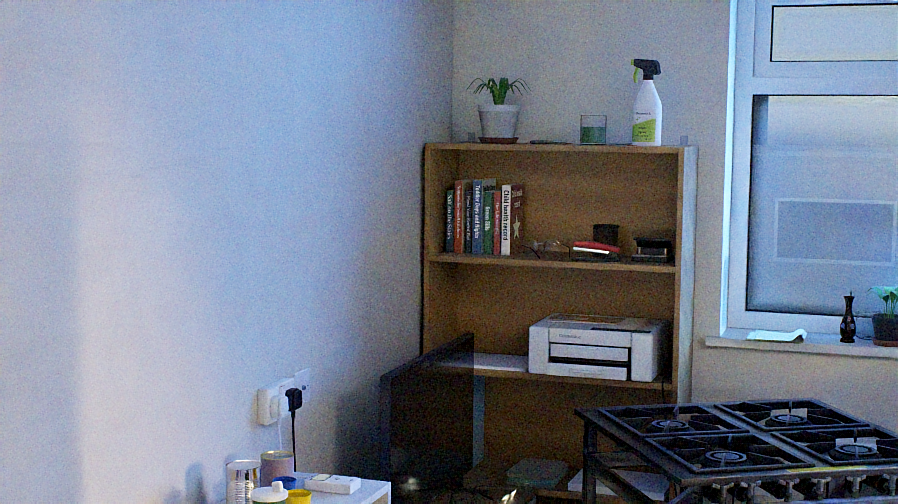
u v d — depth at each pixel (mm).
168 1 2631
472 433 4028
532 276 4284
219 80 2843
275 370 3165
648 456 3093
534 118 4266
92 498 2451
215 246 2856
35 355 2268
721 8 4046
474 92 4322
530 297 4293
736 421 3460
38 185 2255
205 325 2829
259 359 3081
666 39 4108
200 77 2764
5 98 2163
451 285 4303
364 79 3620
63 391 2349
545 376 4003
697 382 4176
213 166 2833
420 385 3553
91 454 2441
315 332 3379
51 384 2315
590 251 3977
